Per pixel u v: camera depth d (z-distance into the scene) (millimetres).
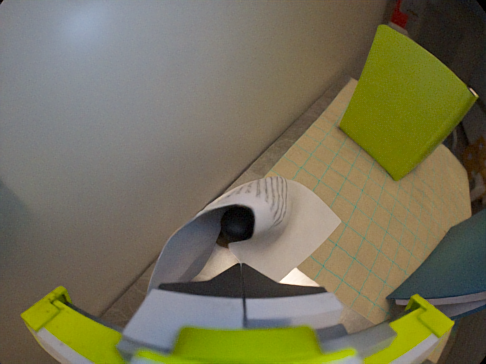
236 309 55
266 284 78
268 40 113
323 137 249
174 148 115
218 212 125
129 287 164
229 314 52
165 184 129
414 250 155
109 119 67
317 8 121
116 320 136
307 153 235
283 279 162
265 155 236
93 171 73
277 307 56
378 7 301
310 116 274
